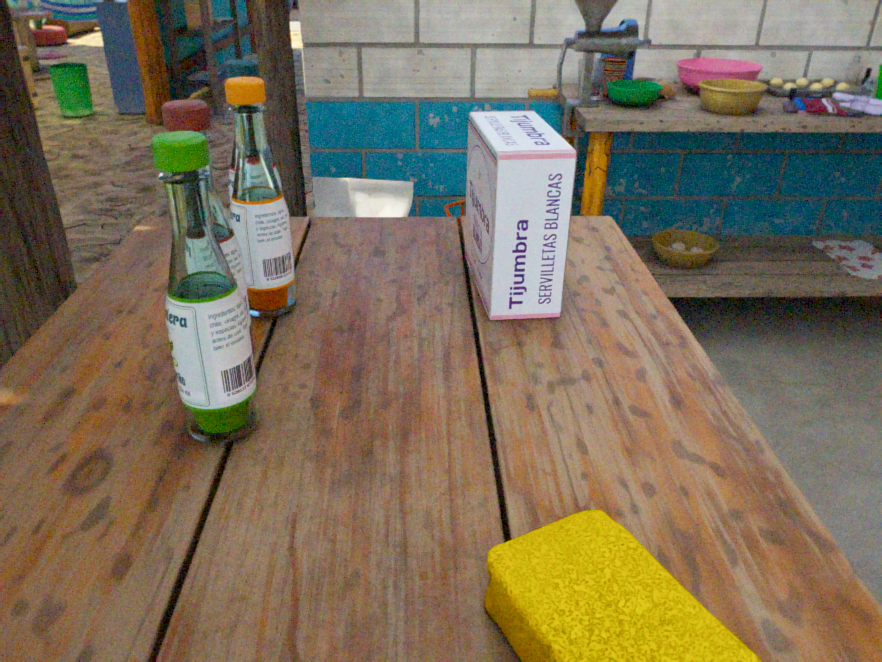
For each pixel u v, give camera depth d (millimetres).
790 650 330
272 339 577
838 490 1900
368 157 2724
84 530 391
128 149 4799
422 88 2612
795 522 402
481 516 404
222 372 433
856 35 2572
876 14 2545
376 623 341
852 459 2014
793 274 2535
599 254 737
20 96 795
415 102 2639
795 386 2338
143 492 418
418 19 2507
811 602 354
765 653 328
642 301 643
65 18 8248
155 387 514
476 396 509
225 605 349
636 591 313
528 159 544
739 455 454
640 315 619
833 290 2412
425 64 2573
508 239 573
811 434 2113
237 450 453
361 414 489
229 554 378
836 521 1799
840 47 2594
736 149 2758
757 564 375
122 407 492
